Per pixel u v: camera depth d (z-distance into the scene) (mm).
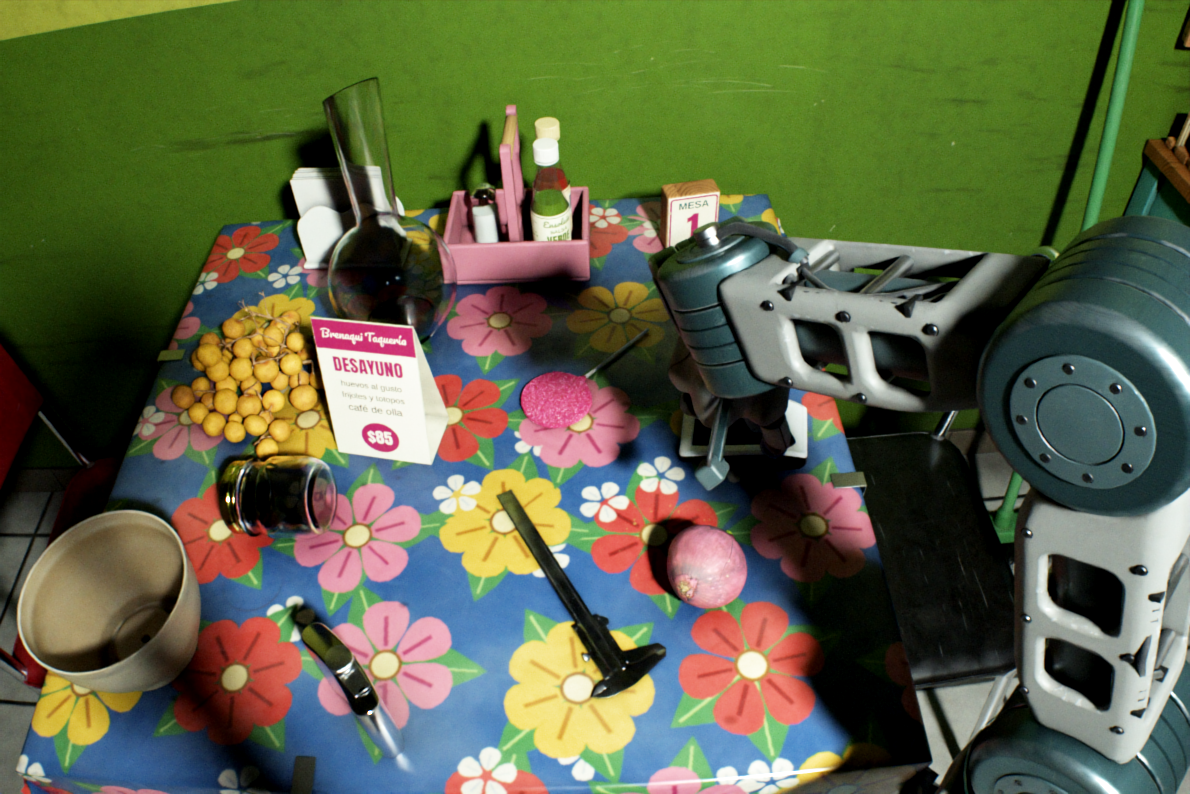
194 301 1065
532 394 919
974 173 1269
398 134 1199
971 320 325
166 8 1033
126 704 680
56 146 1167
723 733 659
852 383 394
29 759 639
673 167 1257
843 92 1168
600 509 821
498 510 823
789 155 1245
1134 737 354
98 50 1064
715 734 659
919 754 634
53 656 642
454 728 669
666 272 459
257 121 1168
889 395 379
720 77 1151
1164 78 1136
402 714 679
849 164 1257
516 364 962
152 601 748
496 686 696
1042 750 389
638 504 823
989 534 1118
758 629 724
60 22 1028
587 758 649
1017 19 1079
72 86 1099
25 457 1703
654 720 670
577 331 997
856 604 735
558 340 987
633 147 1230
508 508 822
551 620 739
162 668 640
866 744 644
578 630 725
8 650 1499
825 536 788
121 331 1448
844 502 814
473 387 939
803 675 691
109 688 619
